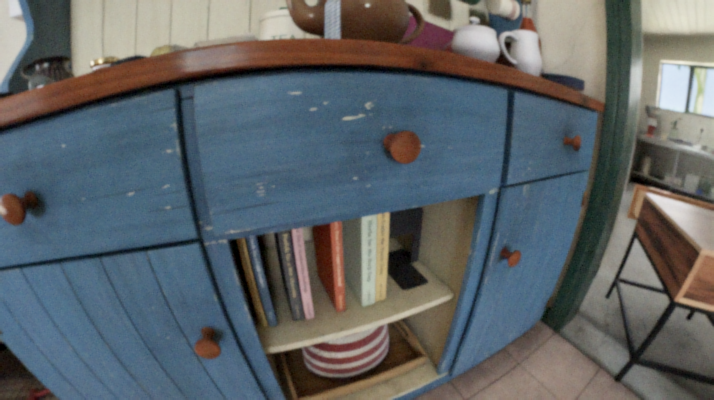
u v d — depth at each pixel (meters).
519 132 0.421
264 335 0.476
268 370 0.408
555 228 0.604
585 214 0.721
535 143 0.451
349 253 0.595
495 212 0.491
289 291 0.493
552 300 0.866
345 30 0.303
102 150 0.196
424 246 0.703
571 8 0.573
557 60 0.703
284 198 0.302
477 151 0.392
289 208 0.309
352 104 0.297
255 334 0.372
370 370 0.682
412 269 0.695
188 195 0.260
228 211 0.281
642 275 1.002
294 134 0.283
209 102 0.236
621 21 0.435
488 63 0.339
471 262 0.520
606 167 0.612
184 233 0.266
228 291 0.332
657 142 2.308
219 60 0.218
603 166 0.622
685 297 0.364
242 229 0.294
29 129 0.143
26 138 0.143
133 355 0.273
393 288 0.627
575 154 0.543
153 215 0.244
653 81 2.365
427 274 0.674
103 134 0.192
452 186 0.394
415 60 0.297
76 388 0.235
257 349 0.383
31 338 0.185
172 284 0.275
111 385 0.266
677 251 0.433
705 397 0.318
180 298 0.285
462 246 0.560
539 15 0.701
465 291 0.544
